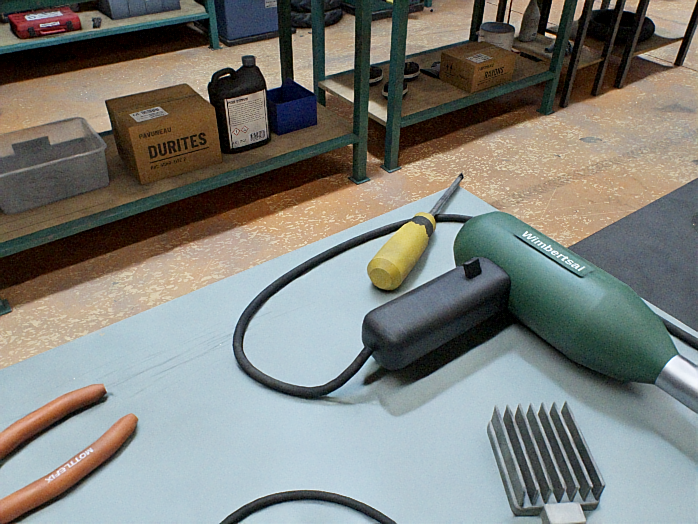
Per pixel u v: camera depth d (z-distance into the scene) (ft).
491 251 1.441
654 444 1.225
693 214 2.193
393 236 1.612
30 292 5.935
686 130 9.052
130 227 6.827
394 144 7.723
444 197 1.872
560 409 1.289
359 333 1.456
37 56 10.921
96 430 1.226
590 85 10.366
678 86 10.393
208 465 1.168
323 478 1.150
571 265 1.341
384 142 8.576
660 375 1.217
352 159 8.169
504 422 1.217
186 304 1.525
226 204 7.238
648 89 10.269
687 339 1.441
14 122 8.832
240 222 6.947
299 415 1.264
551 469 1.109
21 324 5.587
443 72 8.640
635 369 1.235
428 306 1.304
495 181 7.783
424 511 1.102
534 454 1.125
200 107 6.295
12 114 9.038
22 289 5.968
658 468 1.182
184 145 6.334
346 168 7.974
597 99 9.903
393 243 1.580
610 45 9.478
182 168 6.466
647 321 1.239
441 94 8.318
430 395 1.312
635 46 9.872
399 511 1.101
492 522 1.088
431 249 1.726
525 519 1.094
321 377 1.346
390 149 7.747
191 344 1.417
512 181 7.791
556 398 1.312
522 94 10.012
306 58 11.135
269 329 1.461
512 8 13.895
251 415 1.261
